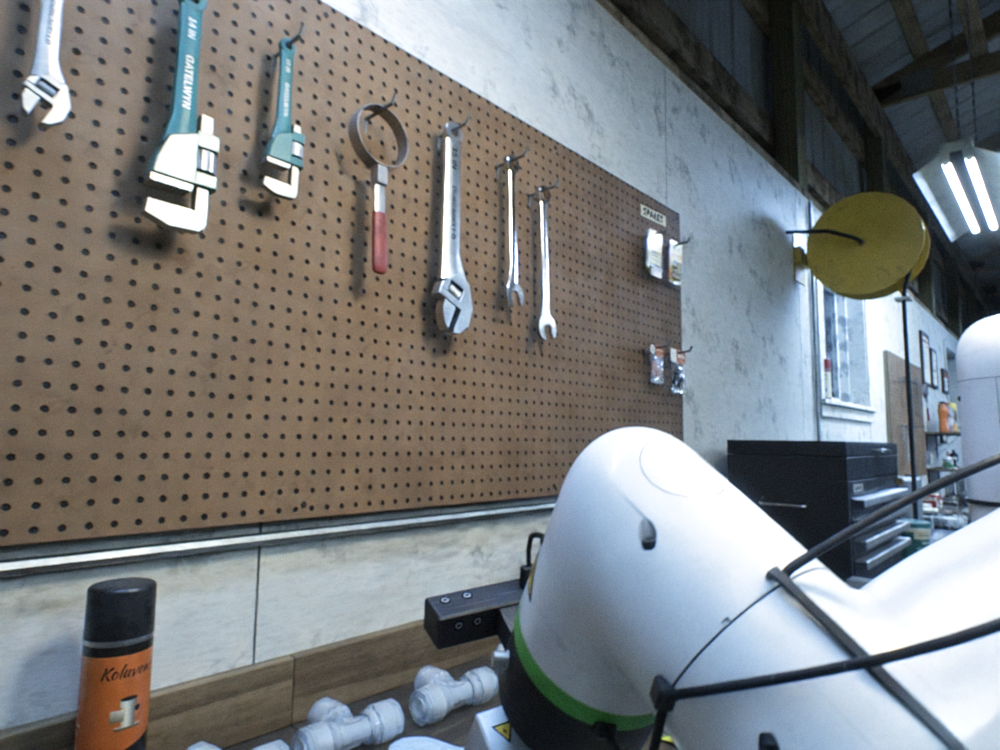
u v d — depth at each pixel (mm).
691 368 1906
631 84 1736
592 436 1444
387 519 1016
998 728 213
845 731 218
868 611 254
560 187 1410
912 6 3836
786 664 236
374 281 1010
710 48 2571
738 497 303
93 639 625
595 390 1465
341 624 956
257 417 851
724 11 2690
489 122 1243
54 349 684
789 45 2930
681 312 1879
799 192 2836
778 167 2637
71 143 708
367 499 975
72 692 698
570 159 1446
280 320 884
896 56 4309
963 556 268
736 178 2275
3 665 655
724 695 243
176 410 774
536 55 1416
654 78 1841
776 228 2570
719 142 2178
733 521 284
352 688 941
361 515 995
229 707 805
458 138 1114
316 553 932
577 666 323
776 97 2950
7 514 645
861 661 219
